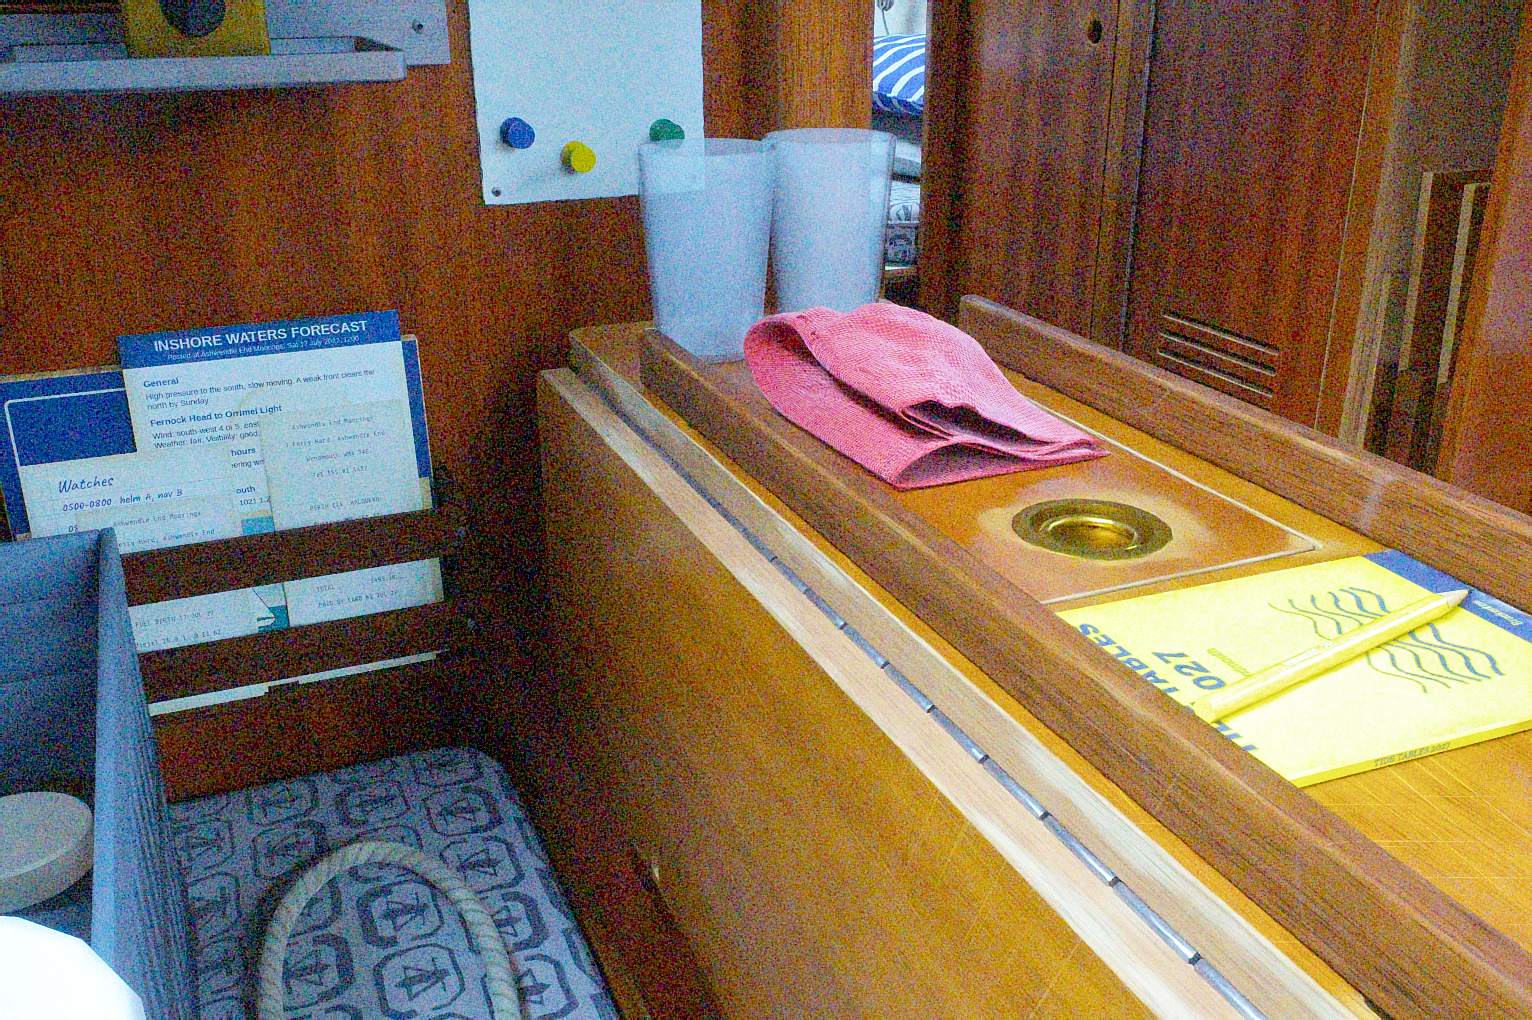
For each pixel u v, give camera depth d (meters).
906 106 2.022
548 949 0.698
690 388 0.598
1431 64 1.208
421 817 0.798
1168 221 1.507
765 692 0.499
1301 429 0.514
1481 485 1.230
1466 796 0.339
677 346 0.629
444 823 0.794
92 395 0.740
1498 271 1.144
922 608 0.424
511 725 0.928
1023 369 0.676
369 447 0.795
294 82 0.597
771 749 0.502
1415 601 0.430
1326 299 1.313
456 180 0.789
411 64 0.744
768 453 0.524
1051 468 0.558
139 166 0.723
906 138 2.091
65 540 0.612
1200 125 1.437
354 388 0.787
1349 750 0.350
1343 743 0.353
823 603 0.481
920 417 0.535
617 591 0.676
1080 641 0.357
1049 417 0.595
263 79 0.591
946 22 1.832
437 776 0.839
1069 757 0.357
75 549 0.616
